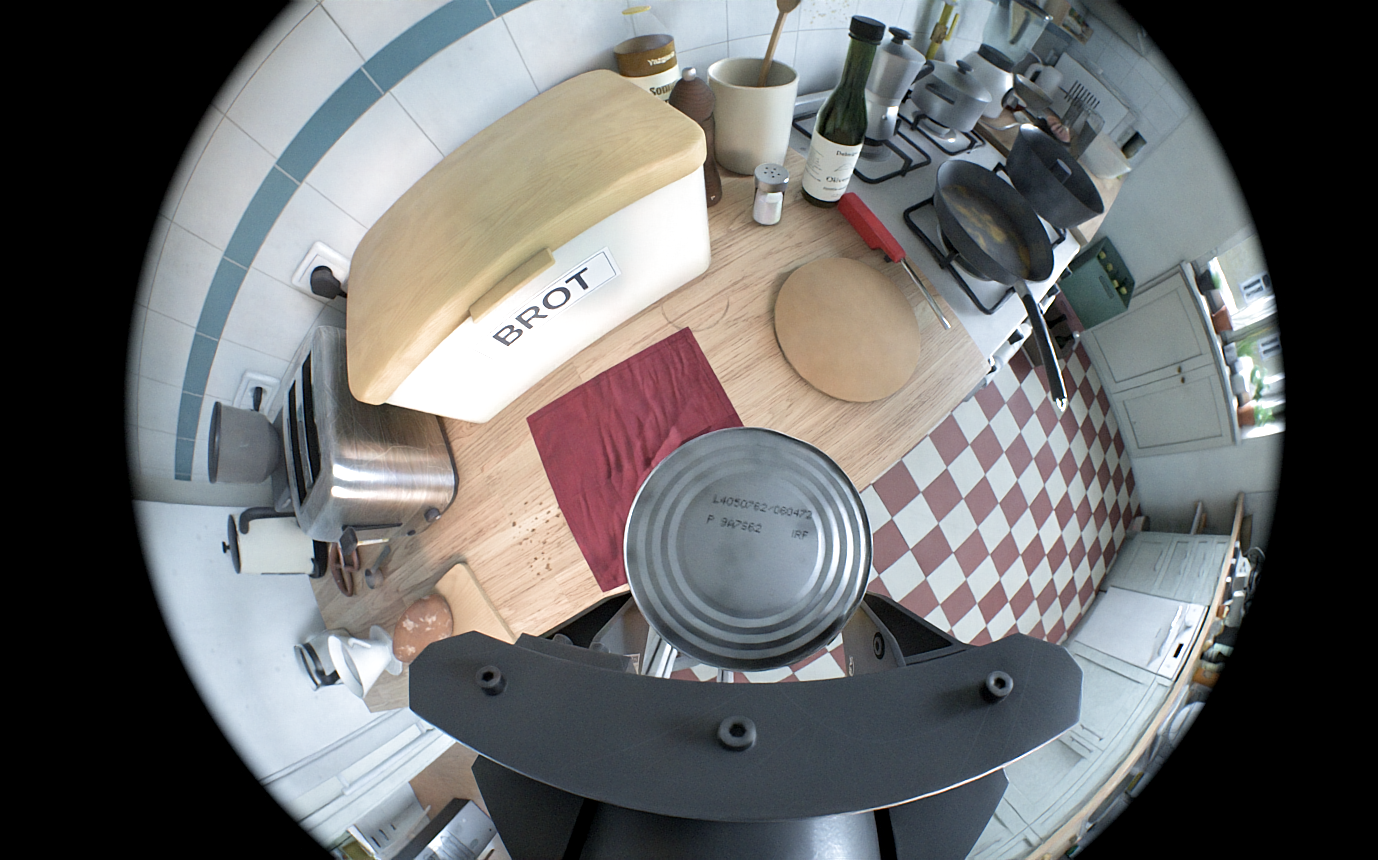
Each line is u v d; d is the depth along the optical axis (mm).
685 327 375
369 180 209
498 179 214
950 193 366
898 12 276
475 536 349
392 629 327
